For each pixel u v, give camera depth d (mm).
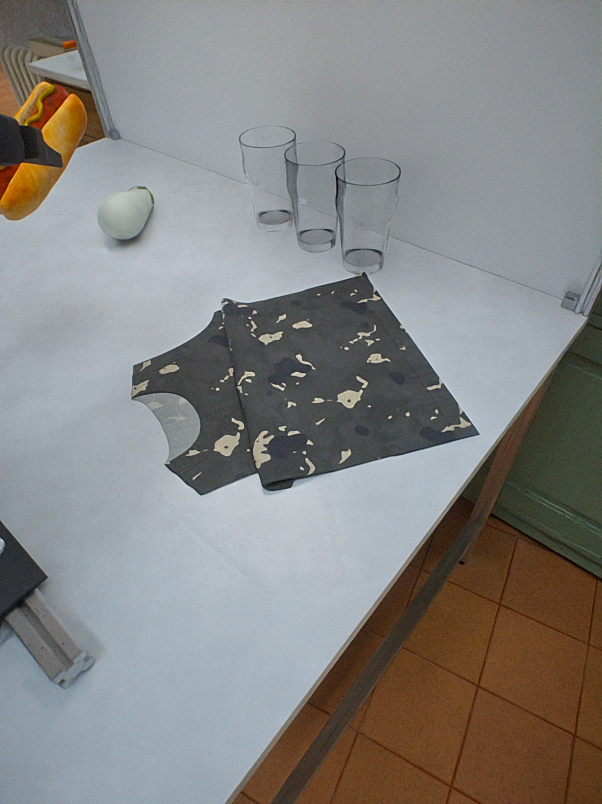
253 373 634
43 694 411
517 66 598
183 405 620
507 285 760
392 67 696
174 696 406
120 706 403
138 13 950
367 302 743
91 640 438
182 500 530
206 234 902
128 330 726
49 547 500
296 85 815
